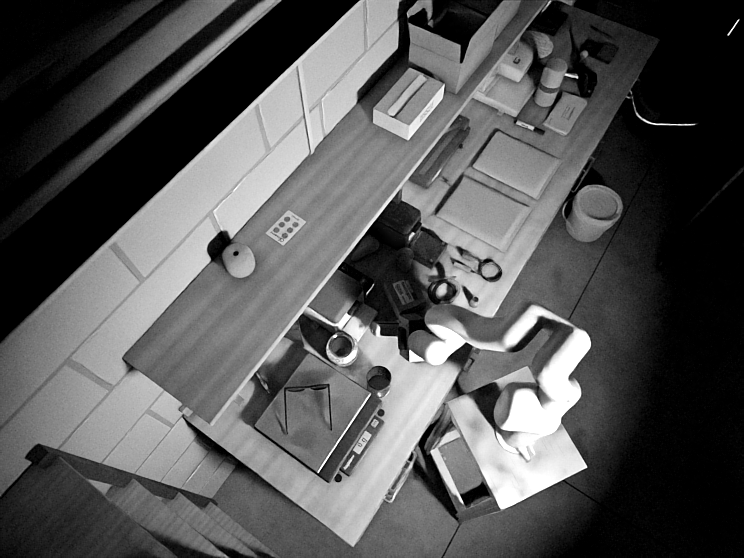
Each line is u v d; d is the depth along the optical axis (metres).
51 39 0.683
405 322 1.625
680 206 3.179
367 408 1.687
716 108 3.550
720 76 3.540
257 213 1.459
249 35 1.002
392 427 1.699
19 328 0.889
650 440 2.543
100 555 1.093
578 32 2.578
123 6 0.744
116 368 1.273
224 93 1.024
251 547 2.214
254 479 2.470
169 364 1.258
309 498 1.602
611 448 2.527
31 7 0.710
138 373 1.369
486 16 1.667
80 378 1.178
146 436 1.580
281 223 1.439
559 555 2.317
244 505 2.418
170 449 1.772
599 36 2.564
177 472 1.926
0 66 0.657
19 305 0.859
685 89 3.089
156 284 1.242
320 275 1.368
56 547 1.100
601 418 2.593
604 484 2.452
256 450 1.668
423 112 1.572
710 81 3.034
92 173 0.851
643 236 3.082
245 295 1.342
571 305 2.878
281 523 2.382
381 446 1.672
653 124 3.269
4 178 0.754
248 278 1.365
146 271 1.185
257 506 2.416
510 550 2.327
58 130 0.789
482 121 2.311
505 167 2.172
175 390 1.229
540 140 2.258
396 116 1.545
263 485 2.458
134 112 0.868
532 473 1.639
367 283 1.876
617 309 2.865
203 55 0.933
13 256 0.803
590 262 3.002
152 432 1.600
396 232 1.906
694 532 2.356
